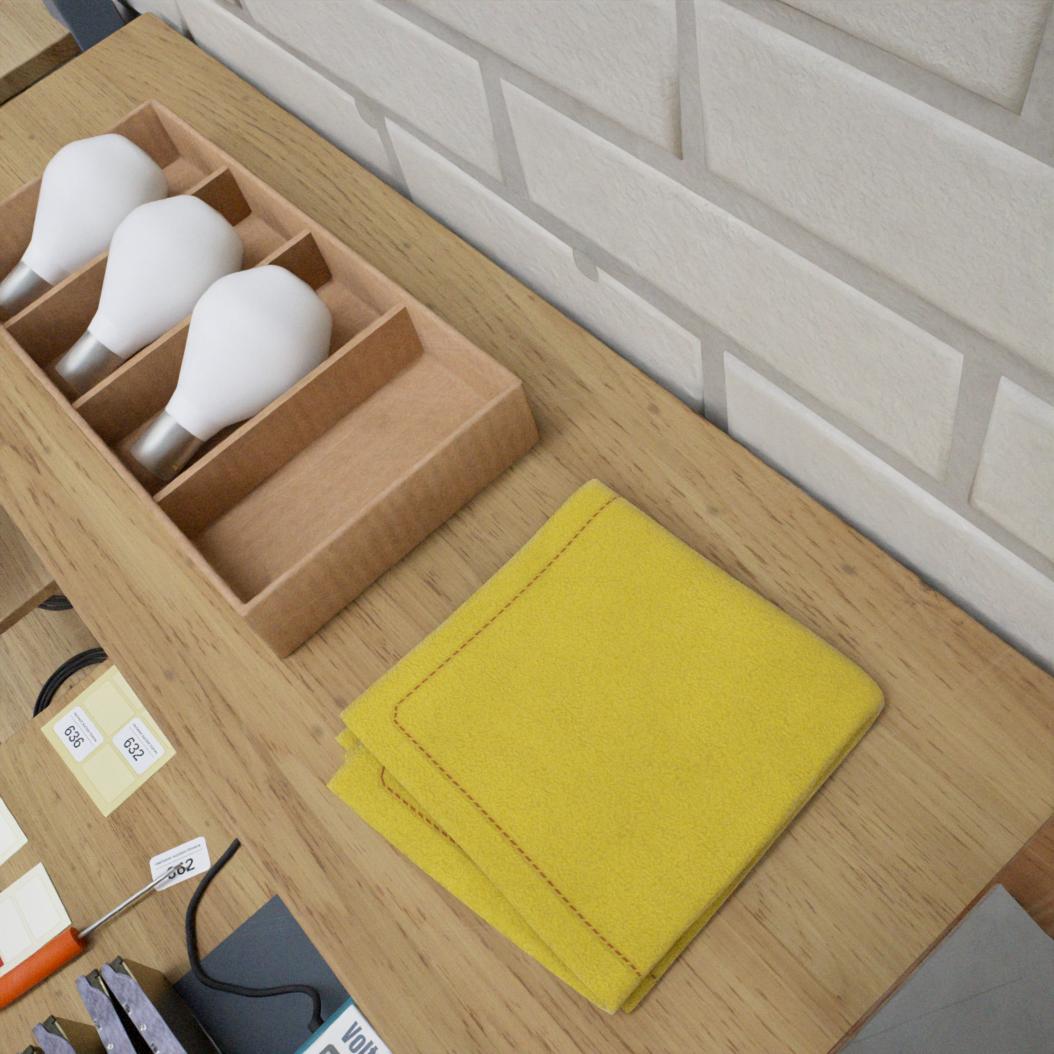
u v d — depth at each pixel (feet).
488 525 1.469
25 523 1.625
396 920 1.224
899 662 1.267
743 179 1.097
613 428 1.512
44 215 1.746
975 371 1.025
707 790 1.198
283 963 2.796
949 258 0.940
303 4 1.674
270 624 1.357
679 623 1.304
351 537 1.364
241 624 1.463
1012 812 1.159
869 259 1.027
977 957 1.022
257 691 1.406
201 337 1.498
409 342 1.598
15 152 2.114
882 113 0.887
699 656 1.279
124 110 2.116
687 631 1.297
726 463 1.449
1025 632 1.250
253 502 1.547
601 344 1.593
